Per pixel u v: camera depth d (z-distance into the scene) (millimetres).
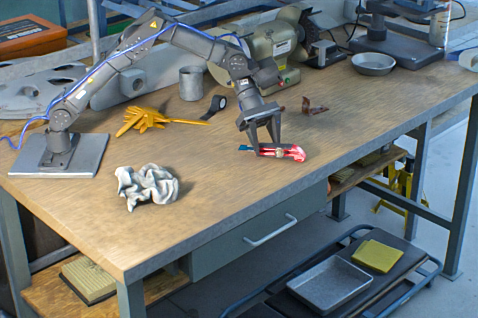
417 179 2918
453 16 2826
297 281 2622
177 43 1742
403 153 2818
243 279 2837
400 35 2576
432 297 2736
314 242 3055
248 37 2120
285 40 2163
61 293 2067
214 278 2842
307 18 2236
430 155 3723
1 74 1910
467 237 3082
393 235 2911
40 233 2247
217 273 2870
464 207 2679
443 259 2946
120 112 2087
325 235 3100
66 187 1722
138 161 1835
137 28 1700
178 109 2104
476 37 5331
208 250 1616
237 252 1696
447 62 2442
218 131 1982
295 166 1814
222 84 2143
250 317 2452
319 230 3133
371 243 2843
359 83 2276
